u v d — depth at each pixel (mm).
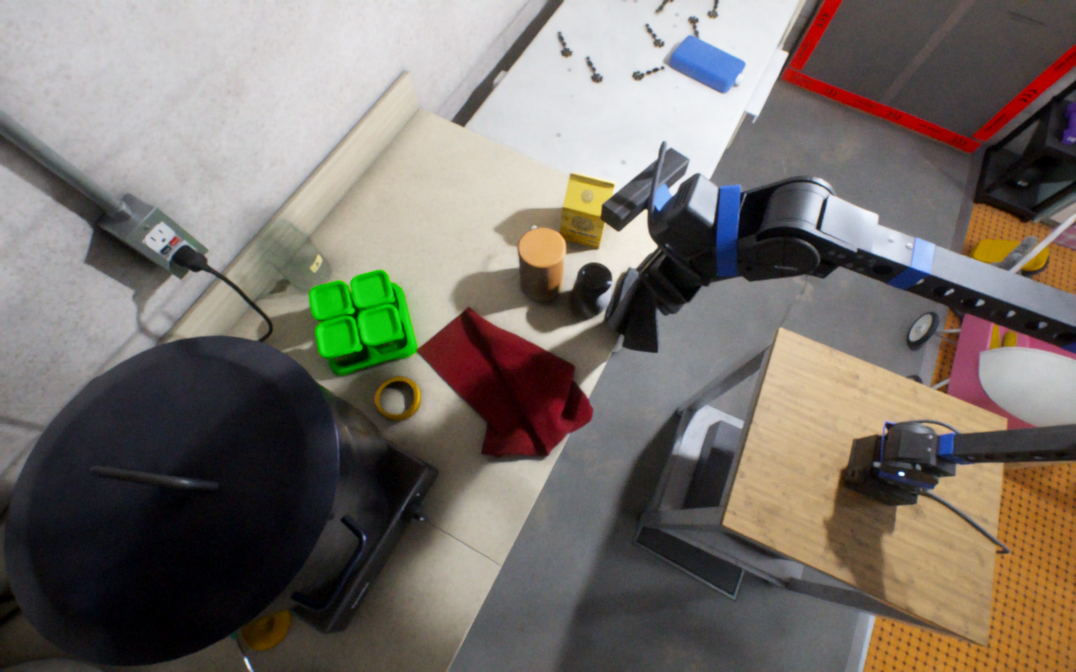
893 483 807
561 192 978
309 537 442
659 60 1167
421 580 713
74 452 452
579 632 1456
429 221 942
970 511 889
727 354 1802
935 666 1449
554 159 1046
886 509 886
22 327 567
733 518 871
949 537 871
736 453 953
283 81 730
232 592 417
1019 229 2049
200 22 590
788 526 869
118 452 451
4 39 447
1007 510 1623
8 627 674
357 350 764
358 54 839
